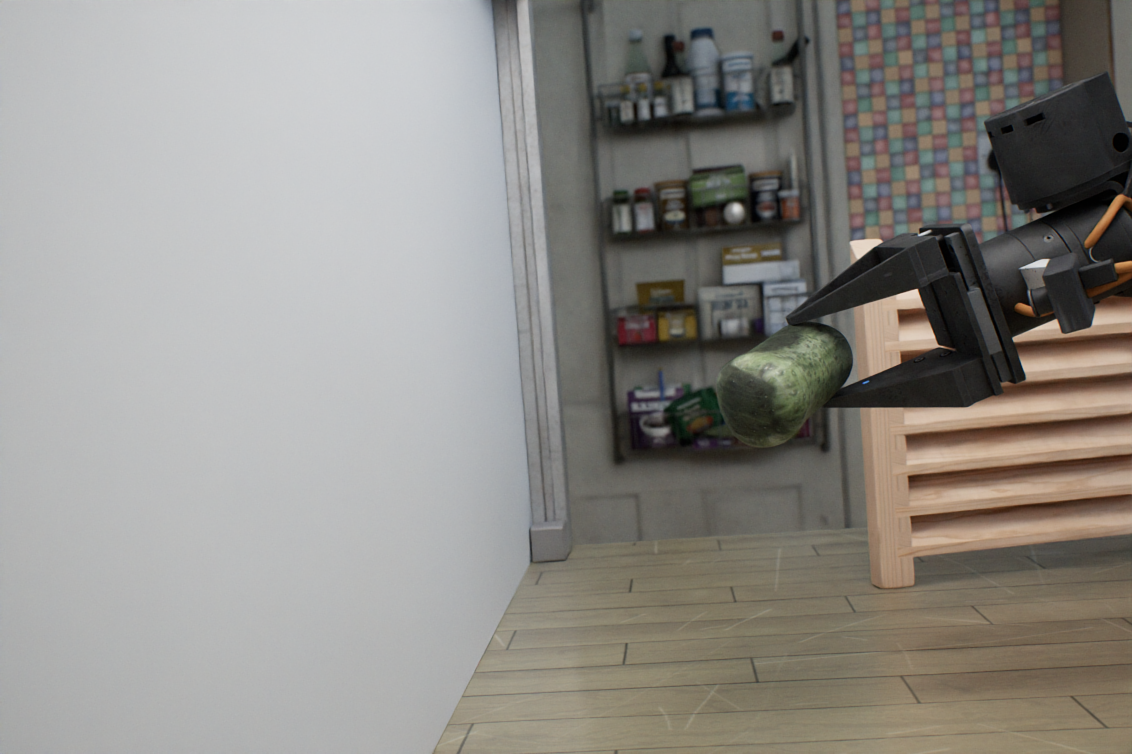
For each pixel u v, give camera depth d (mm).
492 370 1002
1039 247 666
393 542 601
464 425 841
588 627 905
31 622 259
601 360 2721
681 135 2669
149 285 332
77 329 289
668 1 2652
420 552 664
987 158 2551
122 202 319
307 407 472
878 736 632
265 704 401
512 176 1192
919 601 906
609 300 2710
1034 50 2538
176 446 343
